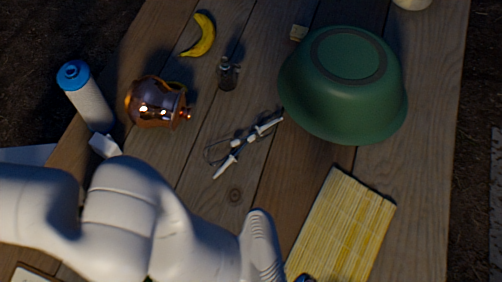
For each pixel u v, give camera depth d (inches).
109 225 14.86
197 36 48.04
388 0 46.32
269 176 37.41
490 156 64.09
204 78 44.51
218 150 39.58
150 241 15.28
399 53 42.33
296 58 38.36
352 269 32.32
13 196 16.80
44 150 48.40
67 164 41.59
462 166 63.81
